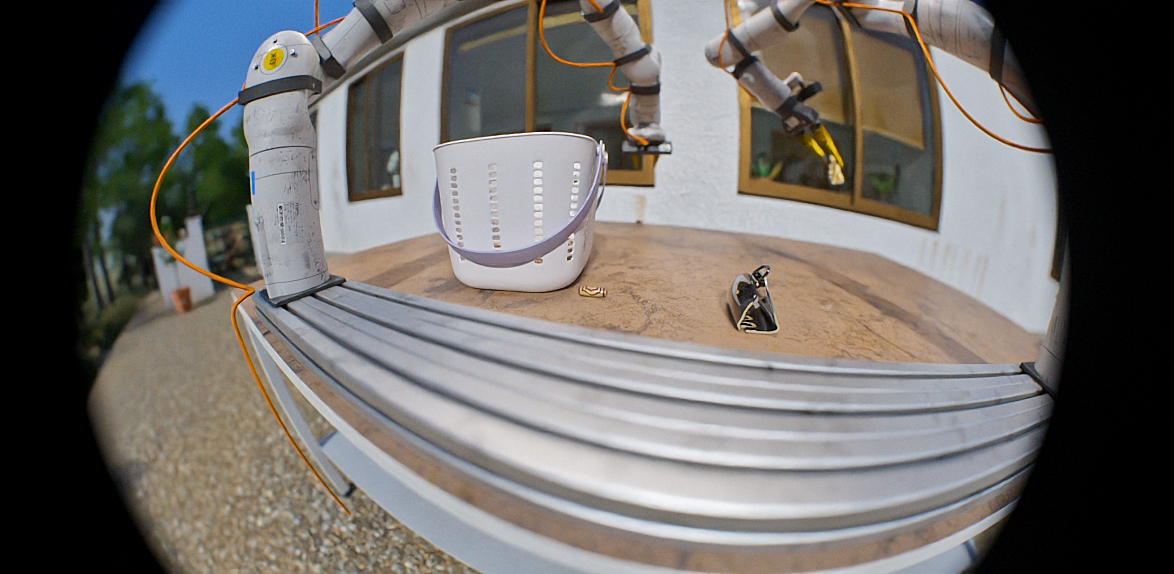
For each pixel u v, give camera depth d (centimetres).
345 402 15.7
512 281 36.6
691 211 143.1
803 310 31.4
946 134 59.5
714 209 138.2
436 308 23.5
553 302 35.6
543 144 30.1
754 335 26.1
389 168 222.2
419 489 12.4
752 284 27.3
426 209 206.2
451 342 18.1
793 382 12.7
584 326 29.3
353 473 50.5
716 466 9.2
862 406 9.6
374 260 59.2
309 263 25.6
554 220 33.7
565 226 32.9
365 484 48.6
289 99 18.0
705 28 106.8
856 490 5.5
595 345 18.8
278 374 45.7
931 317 24.2
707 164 132.6
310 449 51.1
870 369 12.1
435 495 11.6
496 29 157.5
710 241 83.0
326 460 55.3
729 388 13.1
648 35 119.6
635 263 54.7
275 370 45.0
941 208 76.5
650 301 35.8
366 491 46.8
